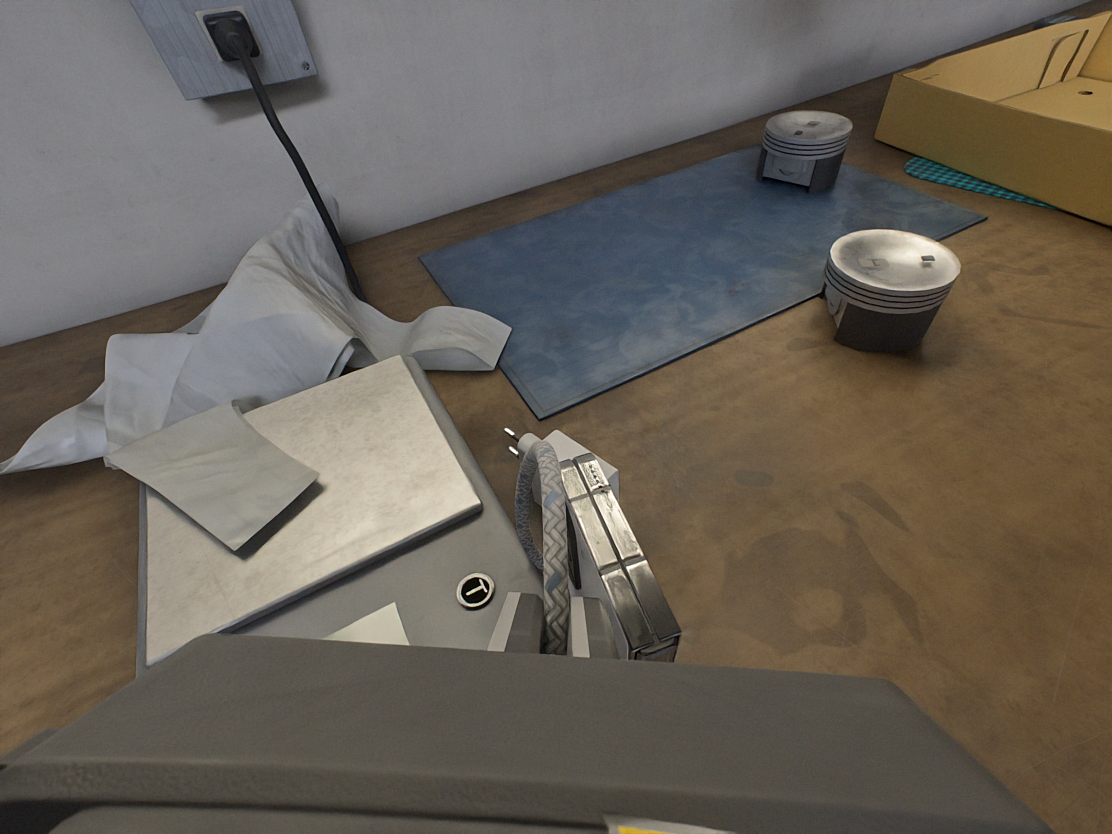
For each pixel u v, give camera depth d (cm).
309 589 25.5
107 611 31.7
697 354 42.9
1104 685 25.2
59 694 28.8
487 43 54.7
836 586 29.2
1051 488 32.2
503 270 53.1
